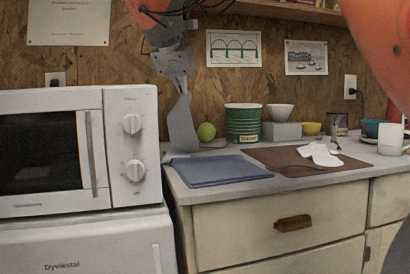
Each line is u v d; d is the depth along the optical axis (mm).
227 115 1132
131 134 631
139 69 1054
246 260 706
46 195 562
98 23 958
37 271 515
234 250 688
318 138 1228
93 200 611
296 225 727
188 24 802
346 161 904
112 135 612
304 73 1361
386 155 988
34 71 884
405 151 1062
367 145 1153
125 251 599
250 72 1251
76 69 952
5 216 523
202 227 644
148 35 705
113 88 599
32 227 554
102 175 614
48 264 525
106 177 619
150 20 669
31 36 858
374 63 193
